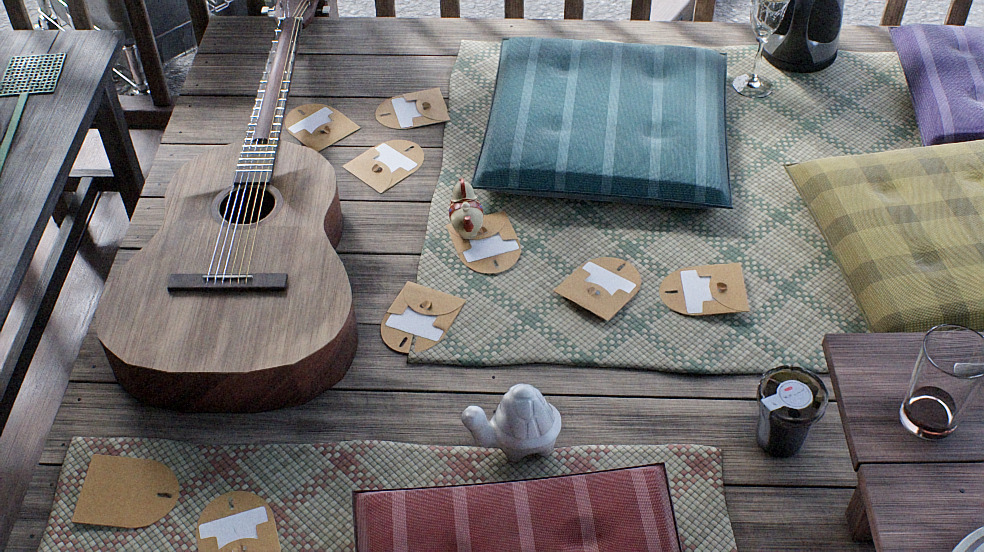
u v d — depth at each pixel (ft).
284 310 4.970
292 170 5.639
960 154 5.783
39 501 4.629
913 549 3.343
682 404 4.953
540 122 6.012
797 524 4.516
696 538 4.466
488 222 5.758
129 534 4.508
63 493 4.642
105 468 4.687
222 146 5.780
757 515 4.549
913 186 5.613
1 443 6.496
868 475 3.532
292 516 4.564
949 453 3.585
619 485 4.419
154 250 5.246
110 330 4.897
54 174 6.001
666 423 4.882
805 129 6.288
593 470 4.701
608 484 4.422
